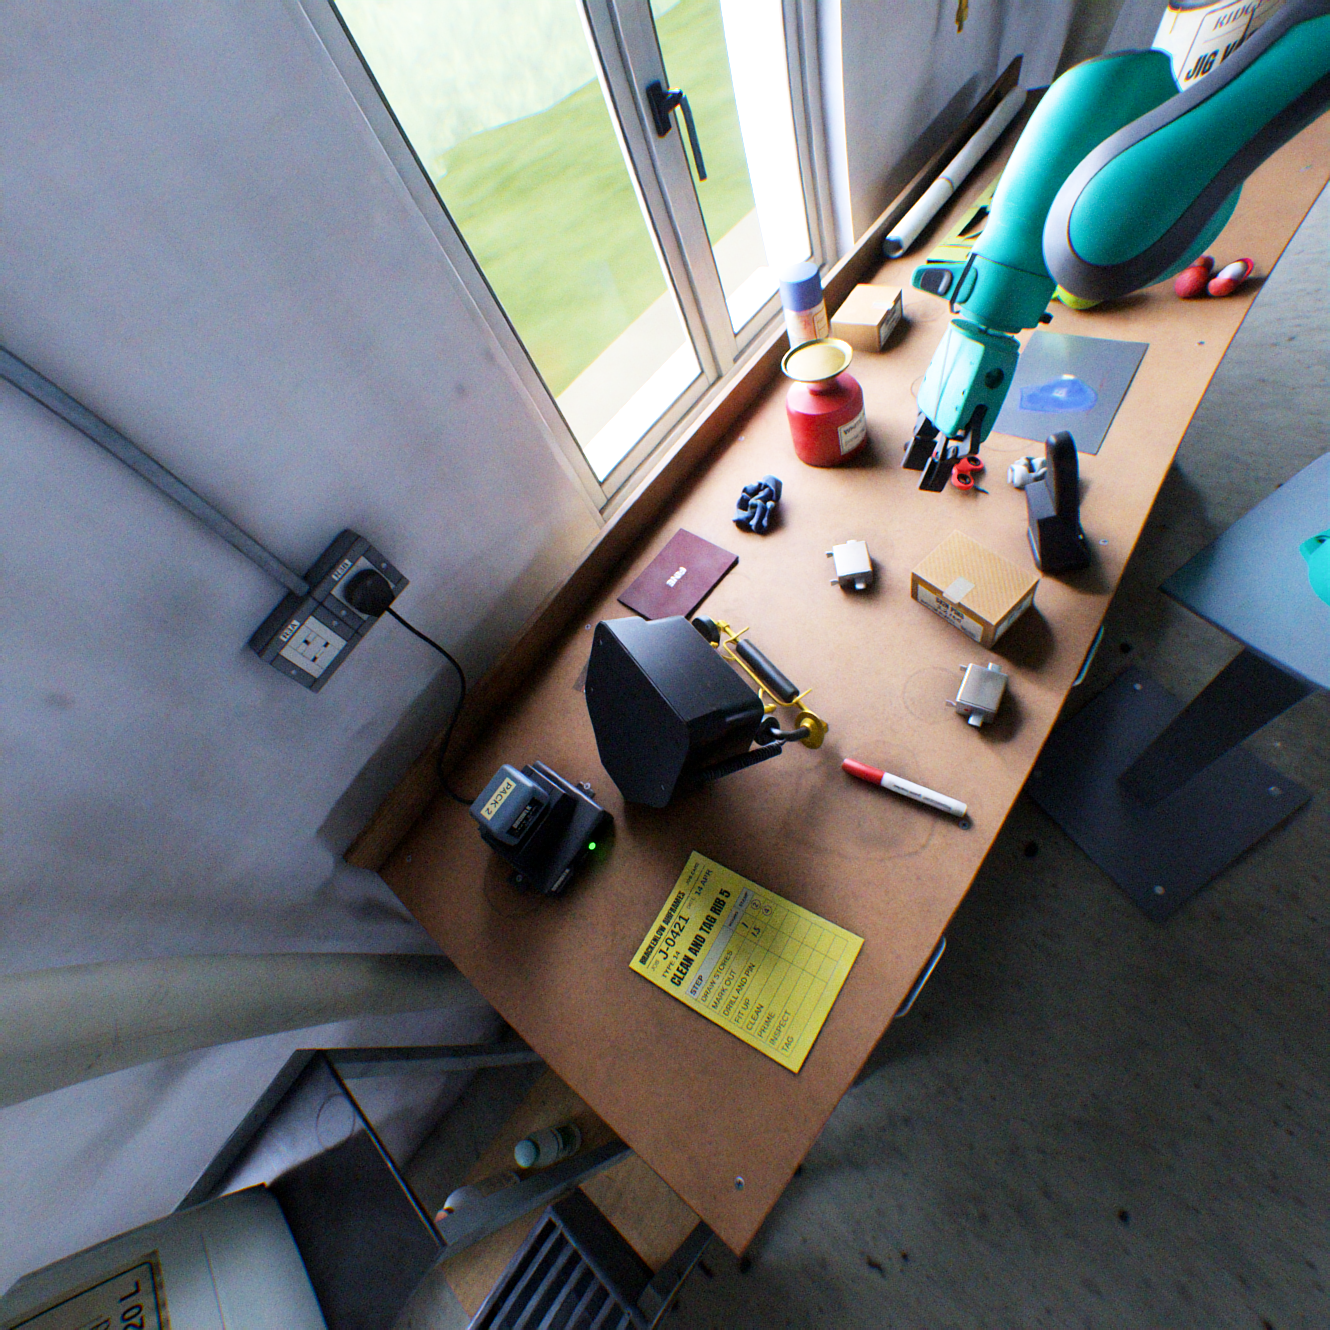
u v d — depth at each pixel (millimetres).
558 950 690
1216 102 334
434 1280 1285
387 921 1016
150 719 600
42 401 426
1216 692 906
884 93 1083
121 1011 418
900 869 613
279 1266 582
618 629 658
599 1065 613
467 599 877
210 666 630
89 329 448
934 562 706
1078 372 838
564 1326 718
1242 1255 936
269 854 782
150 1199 854
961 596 673
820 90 1011
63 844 580
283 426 588
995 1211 1044
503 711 886
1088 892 1246
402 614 802
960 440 617
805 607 802
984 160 1203
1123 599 1524
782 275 864
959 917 1318
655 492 944
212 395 527
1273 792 1189
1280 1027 1037
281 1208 638
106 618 534
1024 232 470
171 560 558
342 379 613
